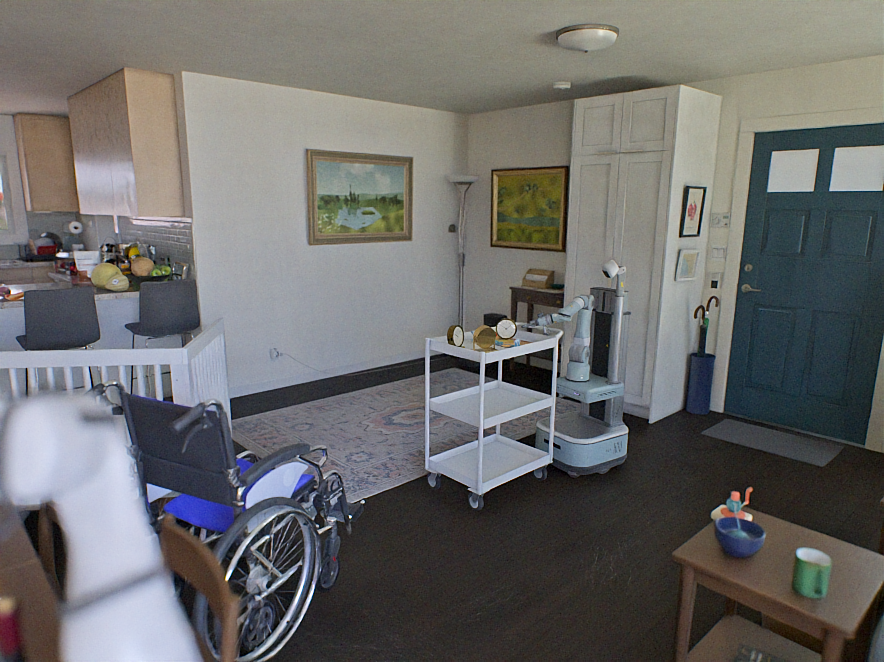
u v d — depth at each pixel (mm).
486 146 5985
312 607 2335
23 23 3132
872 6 2753
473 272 6359
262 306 4916
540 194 5545
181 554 1283
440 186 6003
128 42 3483
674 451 3865
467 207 6292
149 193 4340
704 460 3731
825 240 3965
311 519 2150
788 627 2031
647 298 4255
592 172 4438
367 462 3647
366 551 2717
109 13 2954
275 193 4833
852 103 3746
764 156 4153
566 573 2567
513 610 2329
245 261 4756
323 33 3265
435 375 5534
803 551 1595
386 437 4043
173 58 3857
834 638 1471
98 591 510
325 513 2407
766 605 1590
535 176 5555
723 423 4365
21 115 6247
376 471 3524
